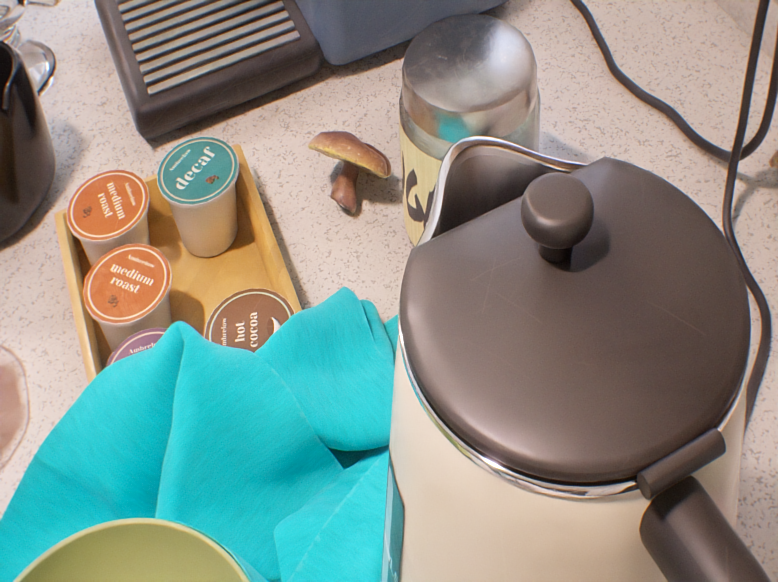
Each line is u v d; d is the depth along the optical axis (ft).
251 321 1.956
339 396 1.908
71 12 2.815
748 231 2.253
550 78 2.562
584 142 2.430
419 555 1.280
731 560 1.041
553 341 1.137
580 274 1.185
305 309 1.975
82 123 2.554
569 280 1.181
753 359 2.062
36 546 1.895
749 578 1.029
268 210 2.354
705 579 1.042
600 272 1.186
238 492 1.862
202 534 1.666
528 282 1.184
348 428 1.870
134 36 2.554
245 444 1.838
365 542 1.713
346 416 1.881
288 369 1.893
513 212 1.261
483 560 1.182
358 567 1.690
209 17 2.581
